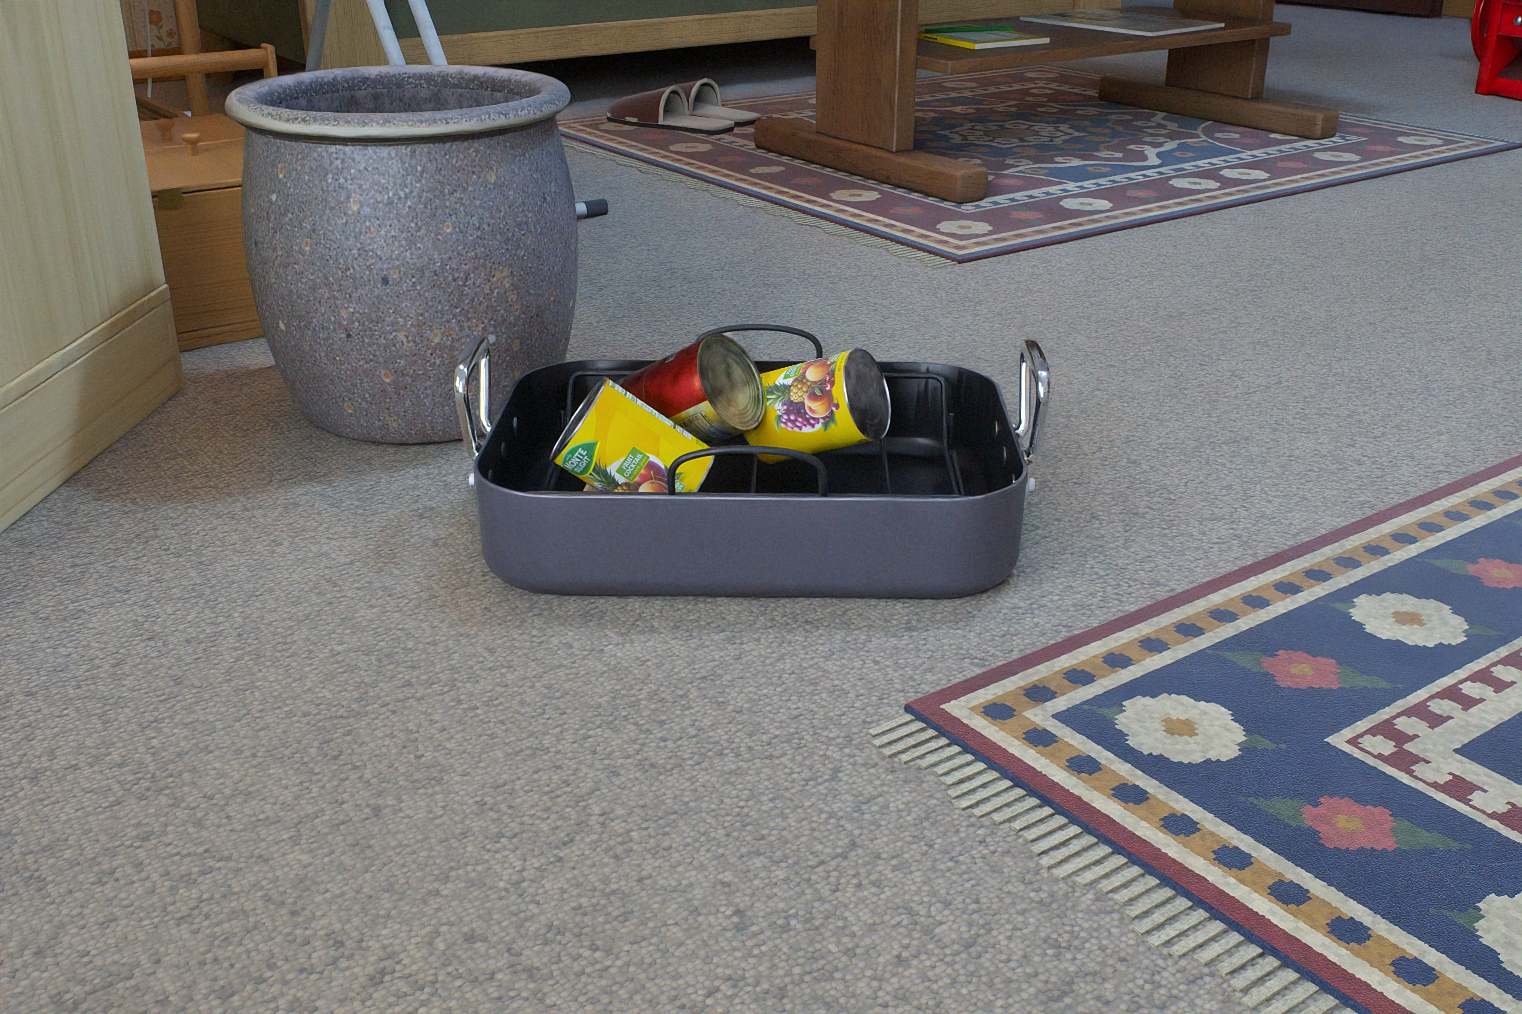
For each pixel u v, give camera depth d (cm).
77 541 118.8
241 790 88.3
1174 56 286.6
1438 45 385.0
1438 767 89.5
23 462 122.7
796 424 122.0
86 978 74.0
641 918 78.1
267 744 92.7
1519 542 117.5
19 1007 72.1
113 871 81.5
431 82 146.2
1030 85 321.2
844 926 77.5
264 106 125.0
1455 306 177.1
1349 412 145.2
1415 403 147.5
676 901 79.3
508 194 128.9
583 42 291.5
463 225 126.8
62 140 127.5
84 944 76.2
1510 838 83.2
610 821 85.6
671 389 118.7
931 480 129.1
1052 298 179.9
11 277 120.6
